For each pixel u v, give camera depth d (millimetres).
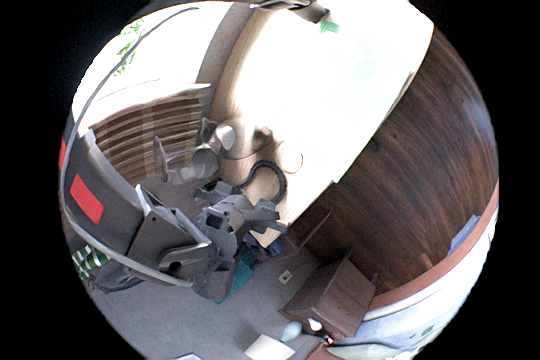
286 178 365
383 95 172
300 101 250
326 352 686
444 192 599
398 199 830
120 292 425
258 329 788
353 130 218
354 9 132
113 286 306
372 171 893
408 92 591
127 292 479
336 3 141
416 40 94
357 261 1138
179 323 577
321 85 220
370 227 1000
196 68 306
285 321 898
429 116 555
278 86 300
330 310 697
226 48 323
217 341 602
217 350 538
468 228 408
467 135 360
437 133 551
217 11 186
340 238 1177
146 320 422
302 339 808
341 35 163
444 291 279
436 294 336
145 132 261
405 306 533
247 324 791
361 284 841
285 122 281
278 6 128
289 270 1221
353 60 175
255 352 501
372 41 140
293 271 1228
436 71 369
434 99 485
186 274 110
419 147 662
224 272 159
